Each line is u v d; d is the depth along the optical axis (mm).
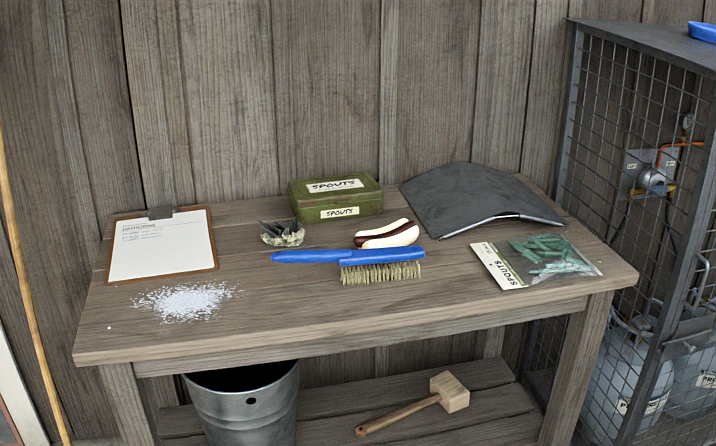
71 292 1474
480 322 1129
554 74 1502
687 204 1834
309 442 1468
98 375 1613
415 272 1112
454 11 1365
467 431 1494
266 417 1264
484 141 1540
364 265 1164
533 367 2004
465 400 1552
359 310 1031
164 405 1568
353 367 1807
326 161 1474
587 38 1473
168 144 1360
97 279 1115
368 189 1340
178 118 1330
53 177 1324
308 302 1053
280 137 1410
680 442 1679
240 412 1229
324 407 1582
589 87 1543
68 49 1198
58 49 1187
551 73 1498
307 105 1396
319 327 997
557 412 1332
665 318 1214
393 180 1533
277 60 1322
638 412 1357
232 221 1333
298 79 1361
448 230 1260
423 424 1522
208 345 963
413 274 1133
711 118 1009
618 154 1669
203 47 1275
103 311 1021
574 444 1646
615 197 1732
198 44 1270
